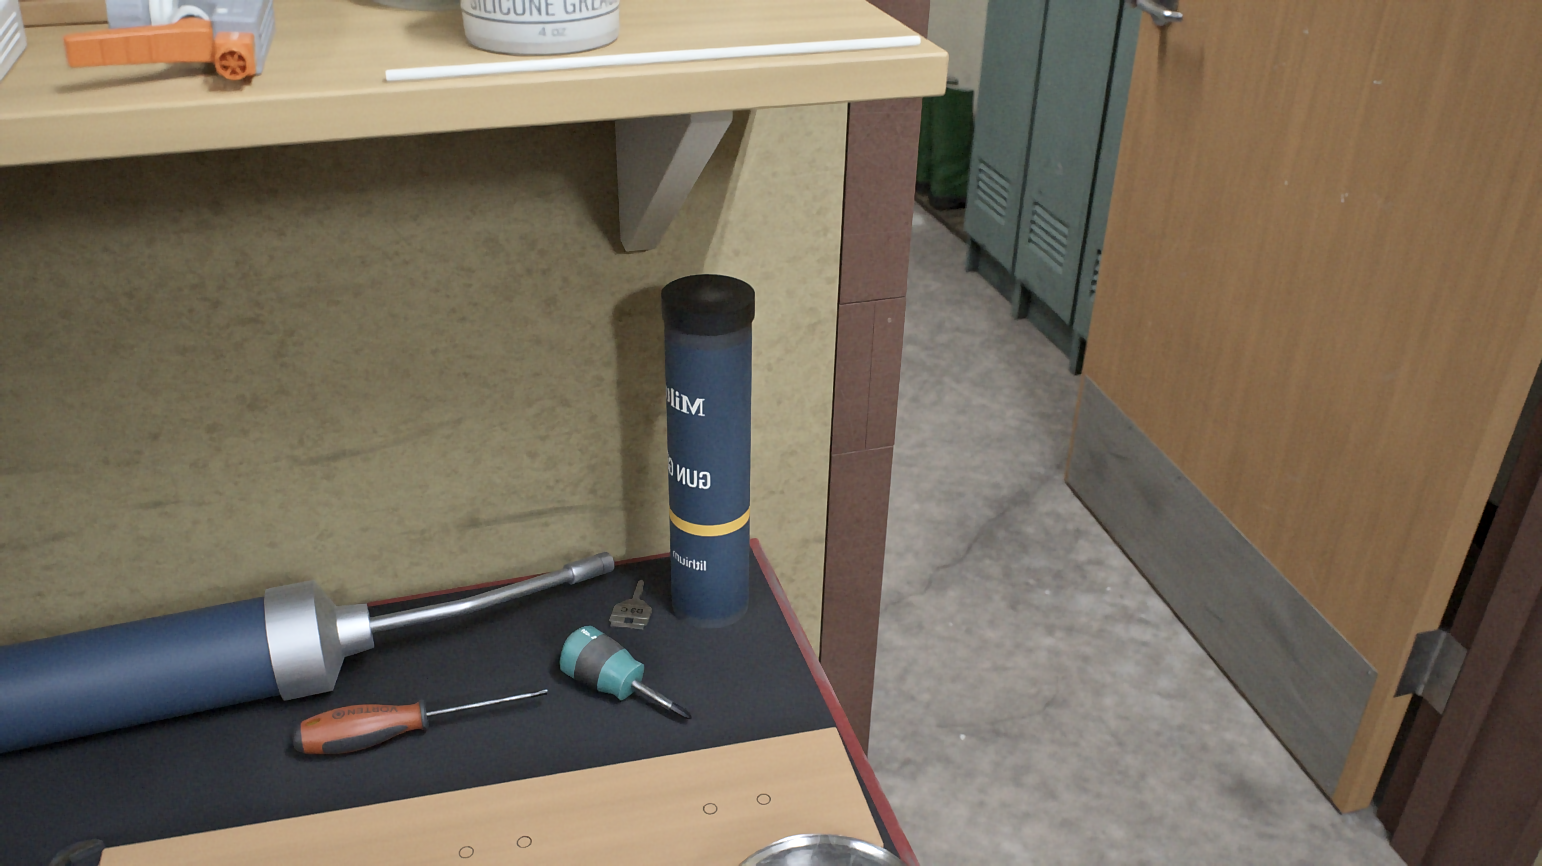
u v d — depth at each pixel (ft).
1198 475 6.877
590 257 2.624
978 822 5.966
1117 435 7.685
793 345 2.884
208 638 2.382
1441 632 5.437
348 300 2.514
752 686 2.587
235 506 2.668
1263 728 6.537
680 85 1.715
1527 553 4.901
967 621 7.231
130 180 2.275
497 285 2.593
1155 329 7.126
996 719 6.558
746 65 1.731
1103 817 6.007
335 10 1.951
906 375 9.731
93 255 2.322
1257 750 6.402
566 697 2.547
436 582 2.920
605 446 2.870
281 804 2.291
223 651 2.380
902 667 6.886
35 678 2.290
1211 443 6.718
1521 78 4.509
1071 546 7.872
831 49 1.788
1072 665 6.927
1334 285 5.622
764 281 2.777
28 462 2.483
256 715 2.483
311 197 2.389
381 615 2.555
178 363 2.474
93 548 2.619
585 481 2.902
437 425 2.715
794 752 2.348
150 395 2.490
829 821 2.209
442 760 2.393
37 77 1.617
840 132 2.650
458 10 1.964
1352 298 5.518
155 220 2.324
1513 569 4.978
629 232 2.497
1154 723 6.555
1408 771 5.774
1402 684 5.579
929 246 11.916
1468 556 7.865
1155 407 7.227
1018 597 7.428
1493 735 5.256
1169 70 6.677
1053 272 9.746
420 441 2.722
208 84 1.602
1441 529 5.162
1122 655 7.006
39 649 2.329
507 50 1.740
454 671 2.605
